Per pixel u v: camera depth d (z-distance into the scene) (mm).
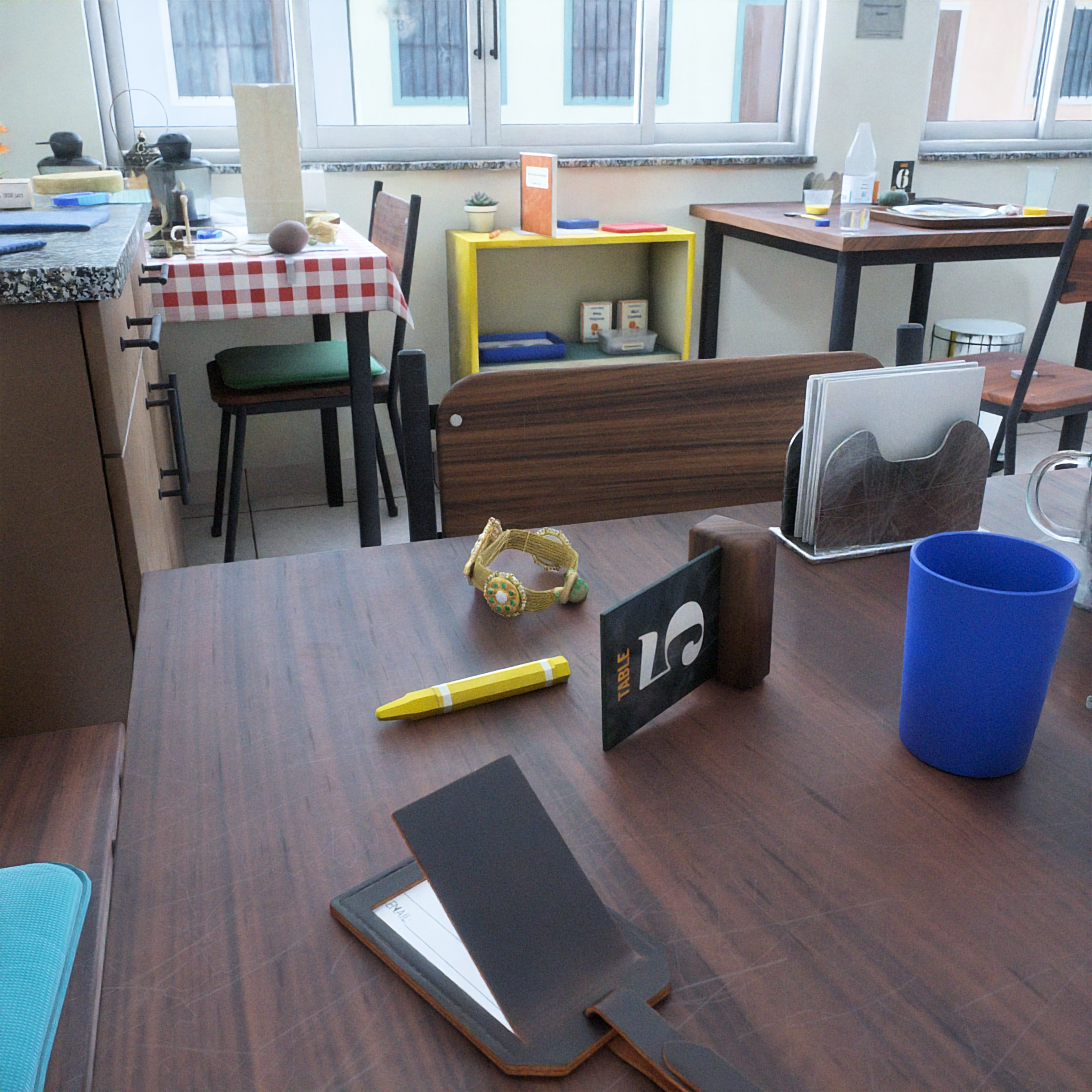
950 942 369
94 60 2516
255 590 635
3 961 704
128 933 374
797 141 3089
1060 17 3197
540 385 840
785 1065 322
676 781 457
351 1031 334
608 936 356
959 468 686
